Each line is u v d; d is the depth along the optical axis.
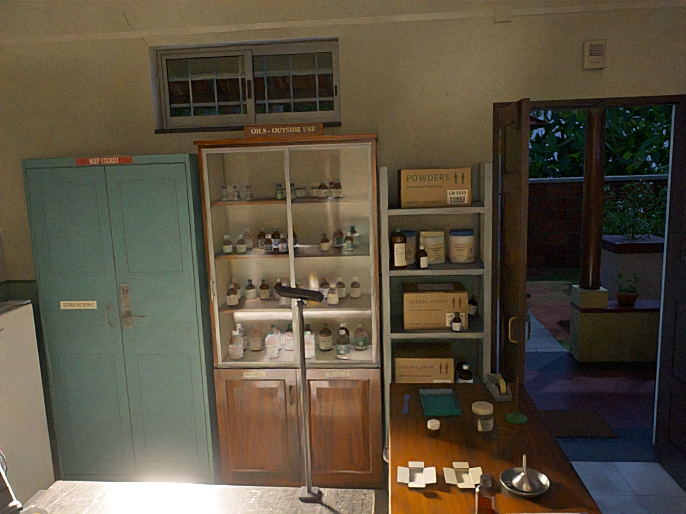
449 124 3.075
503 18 2.931
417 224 3.181
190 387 2.961
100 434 3.055
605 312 4.865
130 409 3.015
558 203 9.206
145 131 3.223
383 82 3.068
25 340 2.722
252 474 3.085
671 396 3.121
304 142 2.780
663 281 3.327
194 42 3.117
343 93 3.095
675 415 3.069
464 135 3.078
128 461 3.069
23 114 3.267
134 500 1.810
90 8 3.134
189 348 2.928
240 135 3.181
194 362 2.939
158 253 2.856
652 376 4.585
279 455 3.053
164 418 3.007
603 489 3.043
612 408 4.024
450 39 3.002
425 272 2.841
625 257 6.080
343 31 3.041
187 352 2.933
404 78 3.055
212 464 3.029
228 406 3.036
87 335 2.964
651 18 2.902
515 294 2.776
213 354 3.008
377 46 3.039
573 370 4.774
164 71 3.264
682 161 2.936
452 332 2.888
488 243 2.786
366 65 3.060
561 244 9.312
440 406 2.036
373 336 2.939
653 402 4.099
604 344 4.932
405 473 1.601
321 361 2.986
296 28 3.059
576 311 5.002
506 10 2.923
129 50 3.154
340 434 3.003
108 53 3.167
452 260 3.003
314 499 1.774
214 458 3.054
